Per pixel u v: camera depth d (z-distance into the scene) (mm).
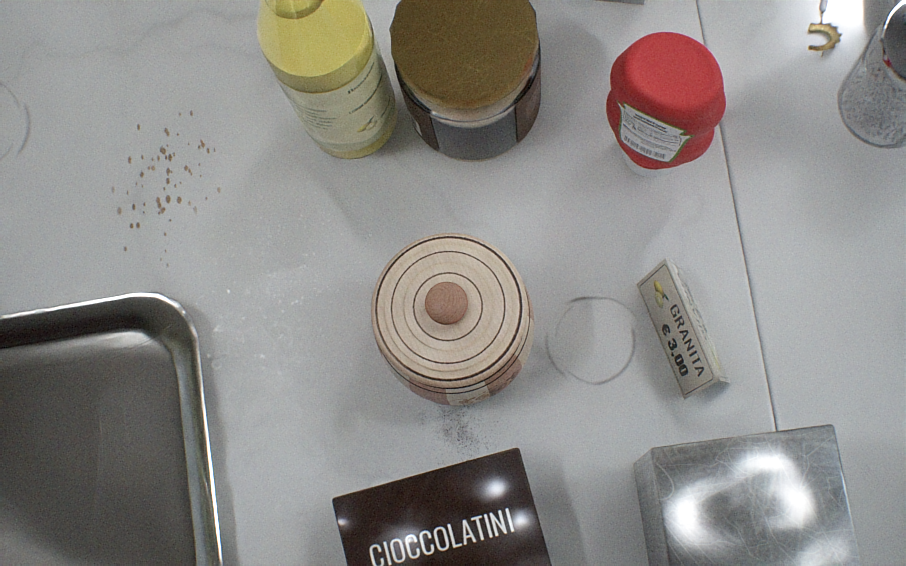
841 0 899
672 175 880
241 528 849
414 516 782
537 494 838
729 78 892
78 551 850
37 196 915
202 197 905
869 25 893
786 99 885
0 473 867
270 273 887
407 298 760
